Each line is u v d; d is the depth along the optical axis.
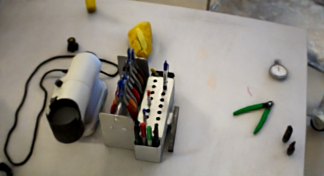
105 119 0.976
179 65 1.229
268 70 1.228
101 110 1.143
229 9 1.922
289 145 1.059
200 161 1.067
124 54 1.249
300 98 1.177
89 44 1.270
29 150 1.075
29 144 1.085
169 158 1.070
